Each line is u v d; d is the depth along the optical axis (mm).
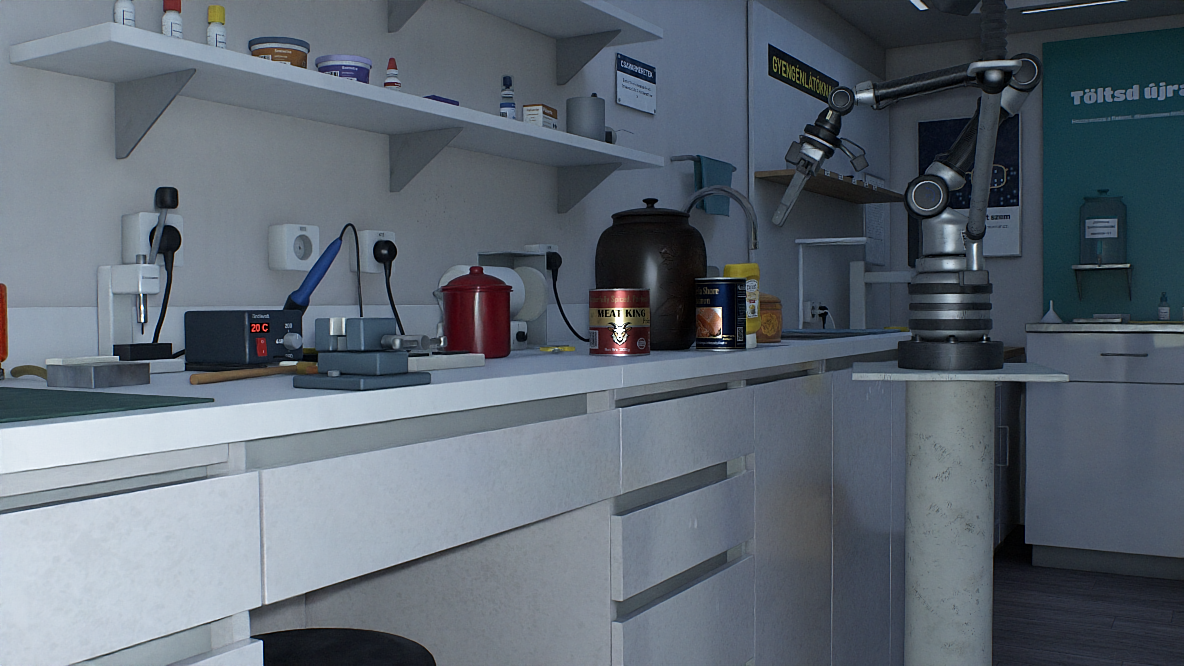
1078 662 2908
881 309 4472
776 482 1873
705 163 2883
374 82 1875
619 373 1388
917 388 1851
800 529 1979
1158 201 4047
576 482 1306
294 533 916
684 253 1804
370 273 1872
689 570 1683
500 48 2193
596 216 2526
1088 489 3839
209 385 1076
